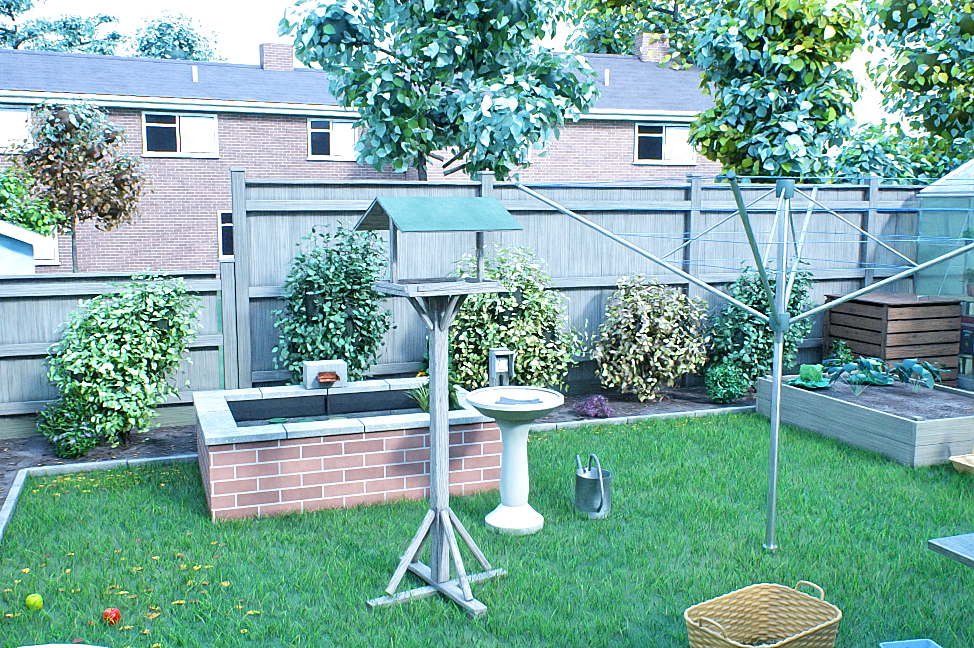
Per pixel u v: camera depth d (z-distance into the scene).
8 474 5.594
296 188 6.941
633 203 7.834
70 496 5.267
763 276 3.755
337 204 6.990
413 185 7.241
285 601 3.854
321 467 4.980
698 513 4.984
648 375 7.659
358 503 5.075
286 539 4.582
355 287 6.475
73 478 5.610
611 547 4.492
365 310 6.722
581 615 3.690
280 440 4.887
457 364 7.021
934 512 4.974
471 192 7.409
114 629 3.602
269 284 6.959
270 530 4.672
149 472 5.673
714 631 3.381
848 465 5.783
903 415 6.118
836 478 5.482
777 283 4.263
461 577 3.800
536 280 7.011
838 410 6.418
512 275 6.812
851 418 6.303
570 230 7.740
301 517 4.917
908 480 5.498
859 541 4.483
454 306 3.871
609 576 4.111
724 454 6.154
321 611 3.728
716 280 8.205
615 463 5.940
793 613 3.459
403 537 4.624
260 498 4.889
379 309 6.731
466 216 3.699
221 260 6.744
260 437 4.829
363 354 6.767
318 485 4.987
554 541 4.502
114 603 3.861
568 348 7.218
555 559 4.340
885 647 3.371
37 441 6.379
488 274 6.966
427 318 3.796
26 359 6.457
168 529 4.685
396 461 5.120
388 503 5.041
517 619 3.715
